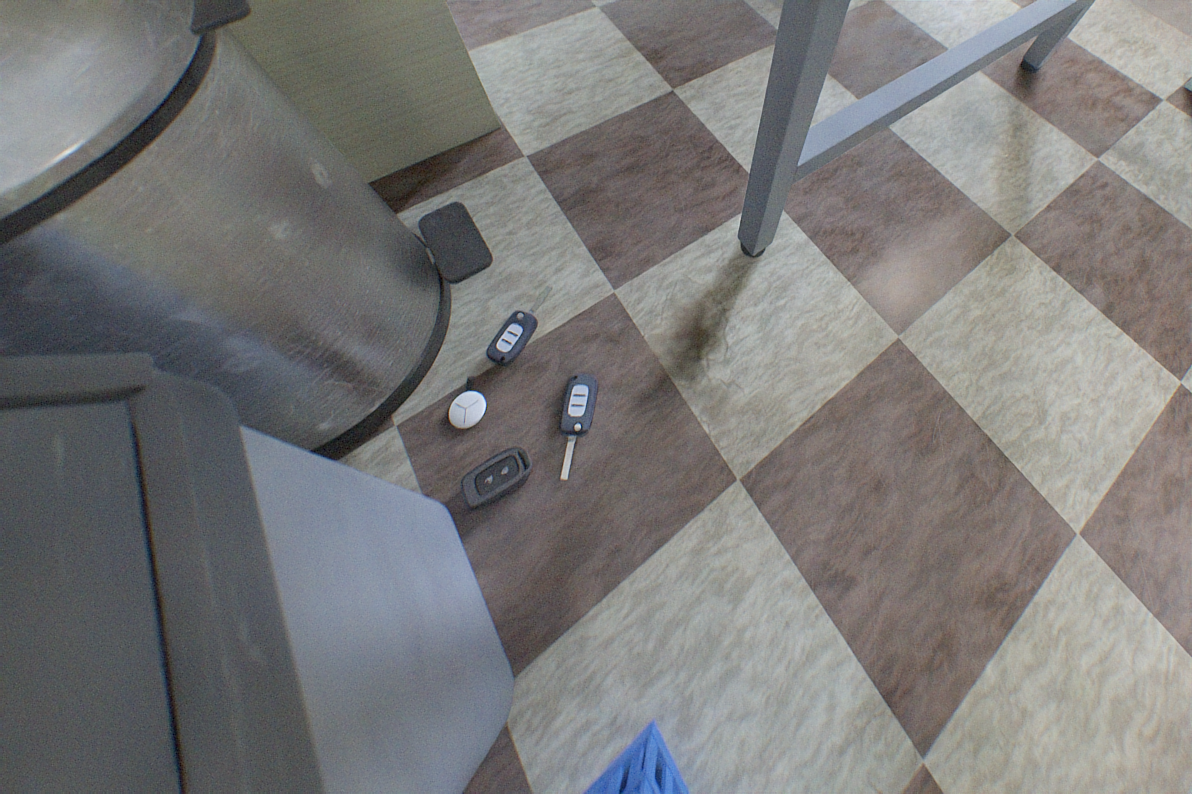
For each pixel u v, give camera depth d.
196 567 0.216
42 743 0.165
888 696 0.515
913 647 0.539
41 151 0.259
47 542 0.195
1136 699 0.532
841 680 0.518
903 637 0.543
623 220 0.801
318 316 0.457
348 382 0.526
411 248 0.615
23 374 0.220
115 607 0.197
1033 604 0.570
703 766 0.475
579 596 0.536
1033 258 0.837
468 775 0.358
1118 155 0.994
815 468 0.627
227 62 0.361
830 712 0.504
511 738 0.473
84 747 0.171
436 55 0.718
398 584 0.373
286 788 0.192
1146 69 1.164
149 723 0.185
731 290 0.751
